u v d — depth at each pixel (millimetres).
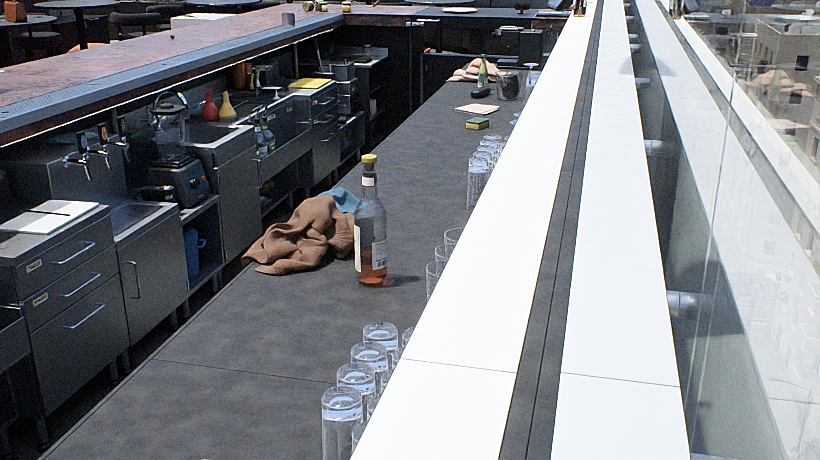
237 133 3820
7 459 2618
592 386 608
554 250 883
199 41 4388
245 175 3918
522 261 1119
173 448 1243
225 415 1328
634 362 642
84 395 2999
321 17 5608
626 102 1609
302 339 1575
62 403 2659
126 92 3256
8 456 2622
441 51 8953
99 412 1336
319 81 5064
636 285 781
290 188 4859
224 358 1505
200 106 4456
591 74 1958
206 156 3603
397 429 743
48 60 3757
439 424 751
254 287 1804
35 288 2479
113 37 12721
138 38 4516
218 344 1556
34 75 3368
